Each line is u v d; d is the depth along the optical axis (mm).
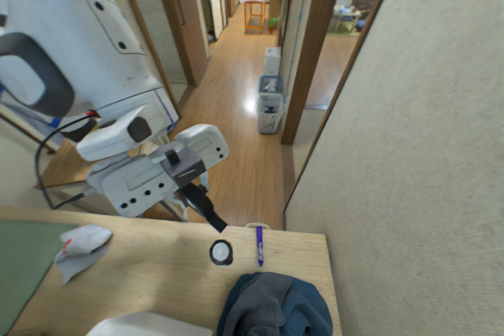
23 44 164
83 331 428
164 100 226
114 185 224
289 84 1636
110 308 454
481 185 186
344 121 503
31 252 533
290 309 384
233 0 4872
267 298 384
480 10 198
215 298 464
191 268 507
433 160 239
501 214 170
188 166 201
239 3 5846
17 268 508
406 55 297
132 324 322
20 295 469
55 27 155
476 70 197
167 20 2081
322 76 2827
